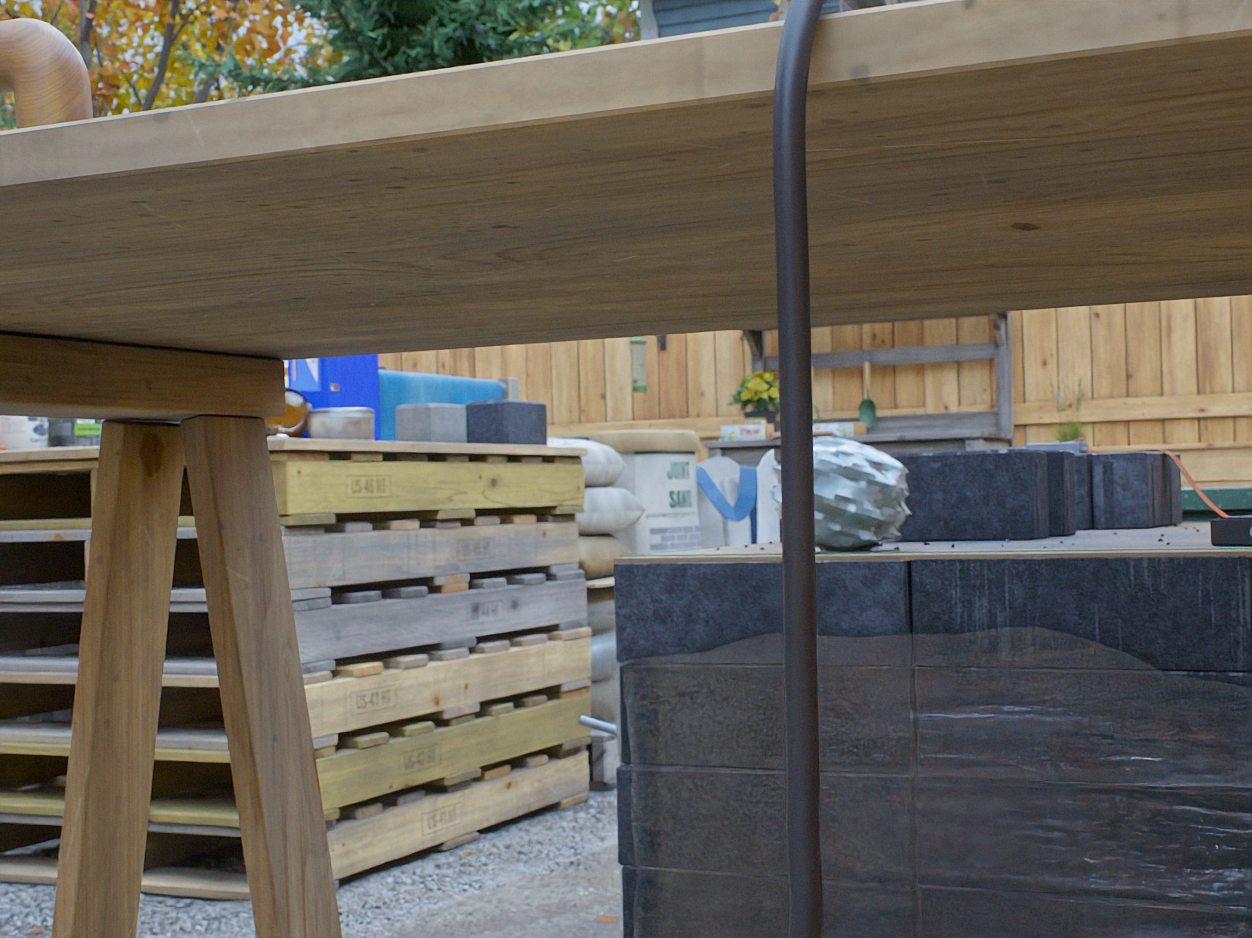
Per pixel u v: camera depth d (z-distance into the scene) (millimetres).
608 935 2766
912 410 8007
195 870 3262
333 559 3170
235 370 1146
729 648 1420
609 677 4319
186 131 521
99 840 1176
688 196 596
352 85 498
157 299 846
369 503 3260
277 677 1142
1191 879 1275
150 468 1176
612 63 465
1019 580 1325
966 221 668
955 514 1646
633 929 1453
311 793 1151
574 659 3942
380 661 3351
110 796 1181
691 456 4796
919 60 431
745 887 1413
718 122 479
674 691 1440
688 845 1434
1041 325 7789
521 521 3799
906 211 640
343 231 651
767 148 517
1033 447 2067
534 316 971
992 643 1333
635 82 462
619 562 1461
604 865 3294
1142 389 7611
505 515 3870
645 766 1452
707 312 974
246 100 513
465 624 3561
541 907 2968
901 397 8046
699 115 469
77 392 1017
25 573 3560
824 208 628
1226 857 1265
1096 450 7060
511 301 895
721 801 1422
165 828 3146
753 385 7967
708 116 471
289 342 1085
